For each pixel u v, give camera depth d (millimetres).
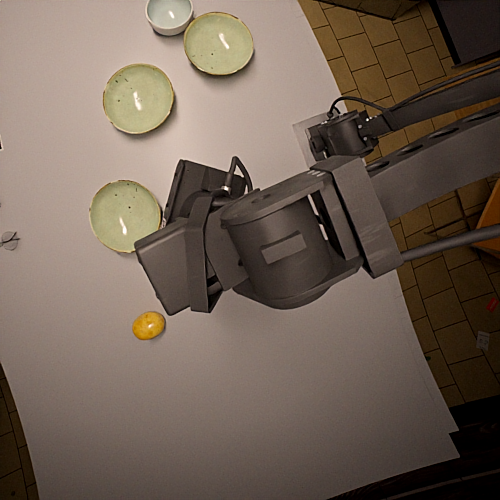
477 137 135
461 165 137
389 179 145
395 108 373
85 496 618
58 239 645
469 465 1119
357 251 149
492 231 124
